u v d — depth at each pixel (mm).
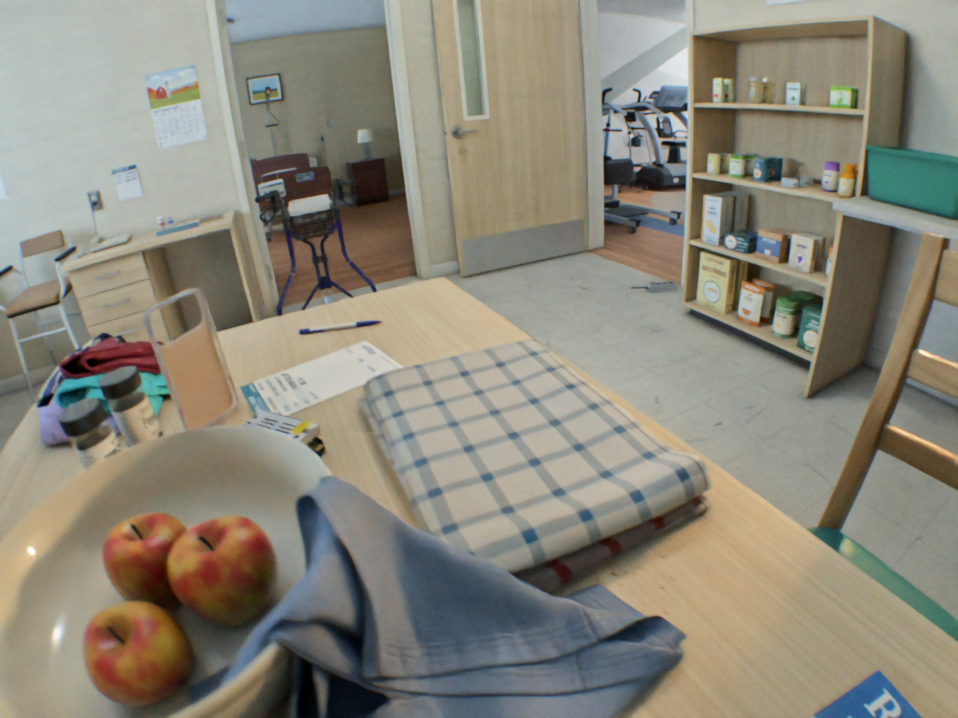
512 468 421
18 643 234
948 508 1155
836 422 1623
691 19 2256
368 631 243
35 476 476
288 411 582
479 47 2869
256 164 6517
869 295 1760
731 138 2290
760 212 2300
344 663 230
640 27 7849
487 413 501
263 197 2120
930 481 1269
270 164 6607
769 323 2253
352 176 6912
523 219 3487
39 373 2500
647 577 334
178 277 2732
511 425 479
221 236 2766
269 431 383
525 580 325
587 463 418
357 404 587
